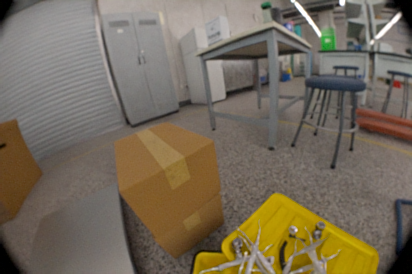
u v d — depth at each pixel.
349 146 0.608
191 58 2.256
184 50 2.330
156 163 0.243
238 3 3.034
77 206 0.434
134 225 0.451
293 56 6.298
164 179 0.231
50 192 0.648
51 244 0.235
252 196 0.509
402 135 0.389
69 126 1.584
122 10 1.604
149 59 1.777
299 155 0.676
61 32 1.125
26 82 0.977
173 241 0.293
